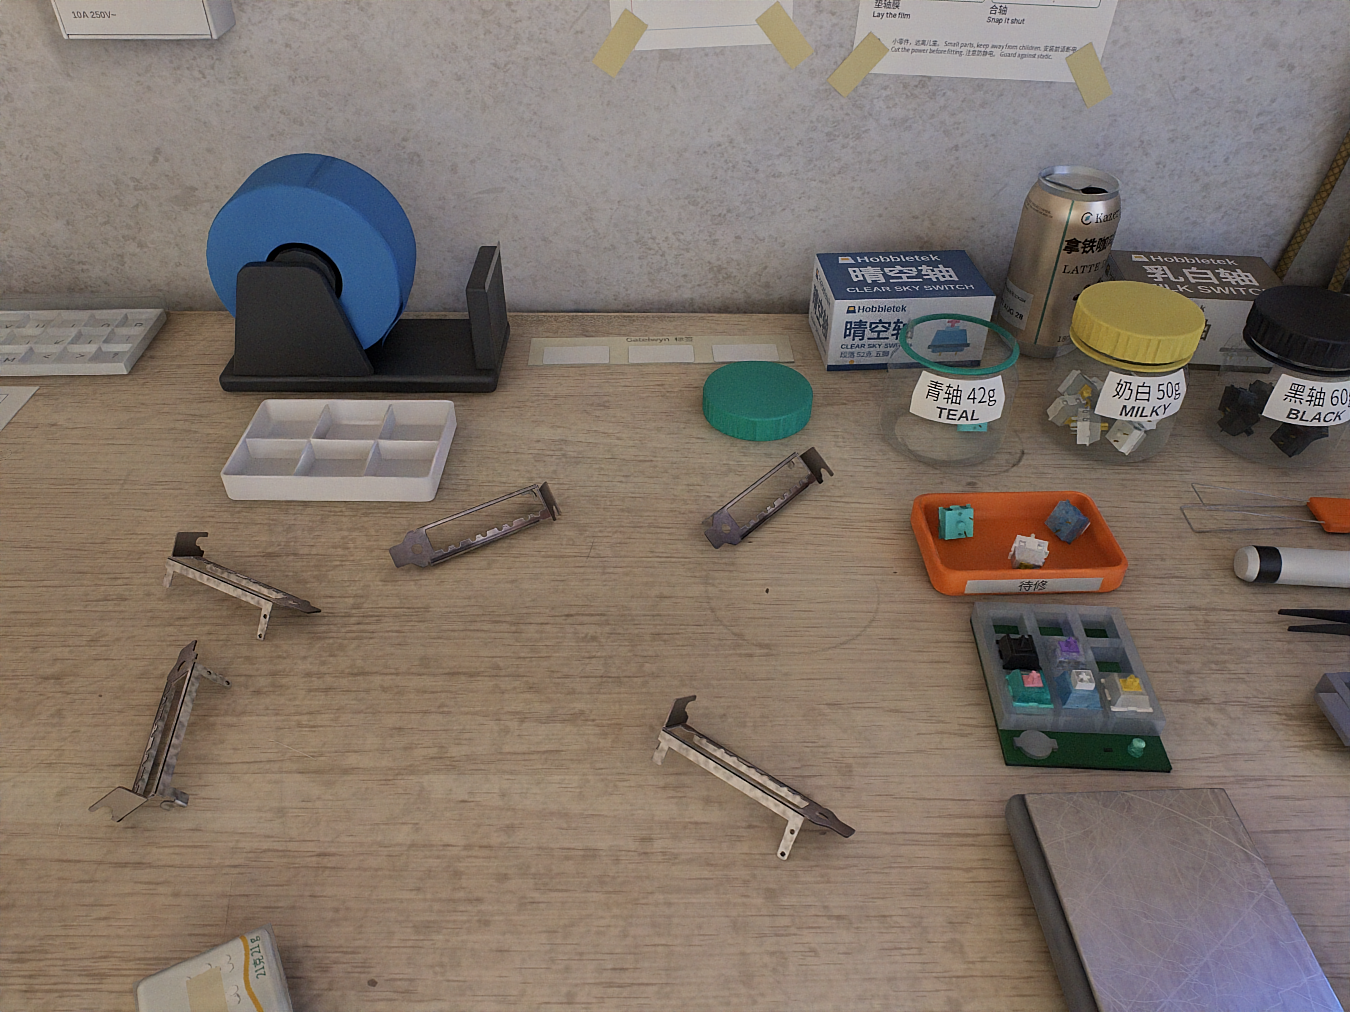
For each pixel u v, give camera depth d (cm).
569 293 69.0
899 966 32.2
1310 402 50.3
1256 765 38.4
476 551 47.6
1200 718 40.1
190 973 30.2
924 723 39.9
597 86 60.3
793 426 54.8
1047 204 56.2
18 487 51.2
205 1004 29.5
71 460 53.0
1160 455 54.0
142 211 65.2
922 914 33.6
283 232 53.0
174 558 45.1
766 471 52.6
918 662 42.4
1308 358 49.4
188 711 38.6
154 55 59.1
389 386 57.7
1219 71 59.7
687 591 45.6
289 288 53.9
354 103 60.9
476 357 57.4
